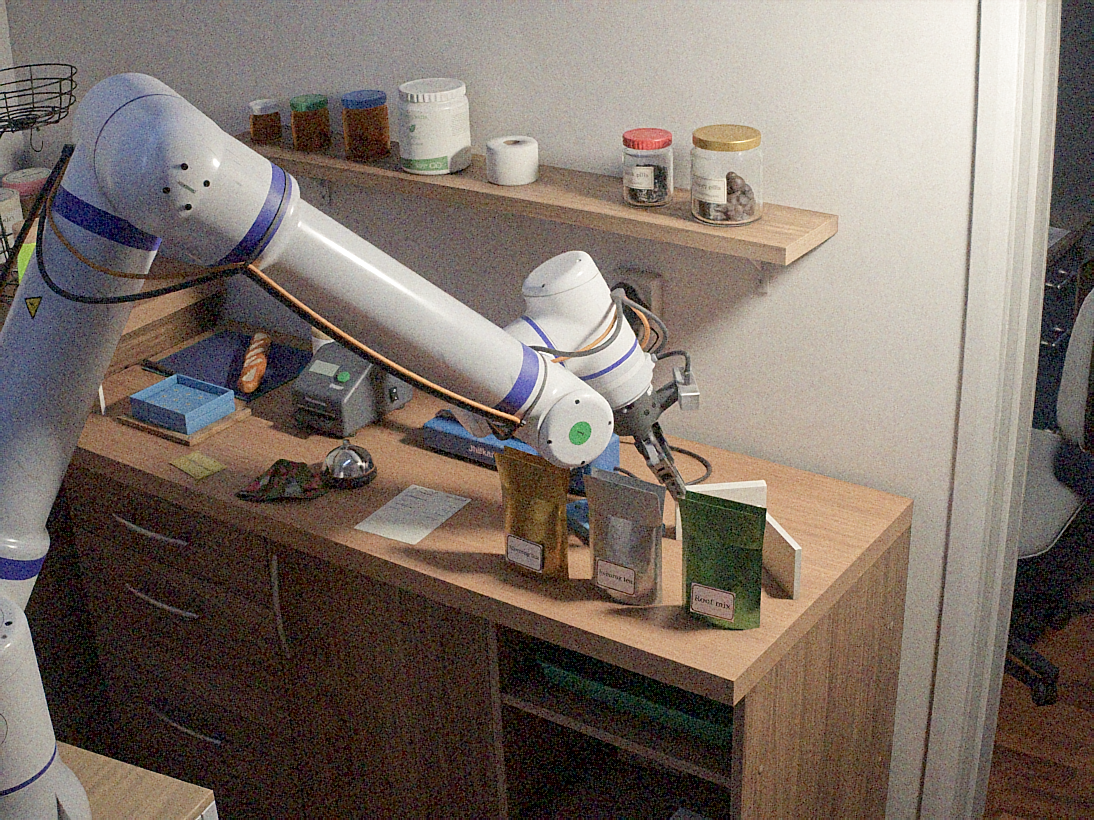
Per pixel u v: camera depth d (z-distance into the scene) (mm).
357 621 2323
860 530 2198
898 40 2043
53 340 1695
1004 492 2245
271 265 1644
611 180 2379
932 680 2385
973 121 2022
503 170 2363
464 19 2457
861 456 2319
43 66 3133
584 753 2432
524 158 2357
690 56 2242
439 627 2217
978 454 2184
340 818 2546
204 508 2395
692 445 2461
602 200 2291
